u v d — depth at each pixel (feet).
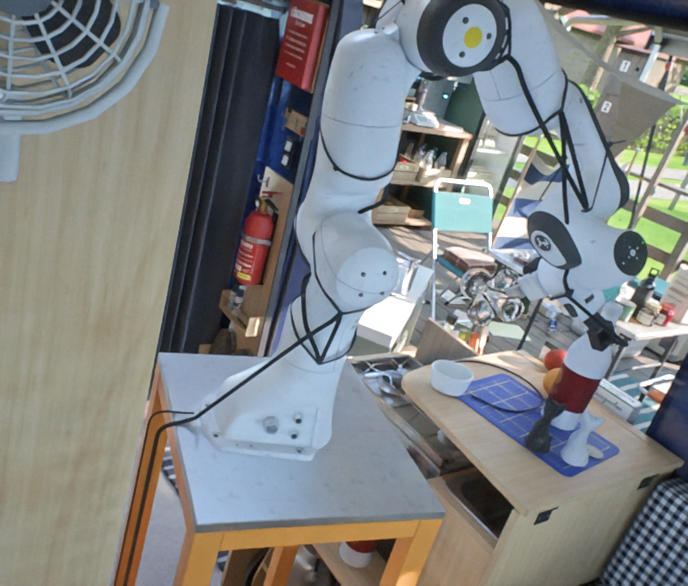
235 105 8.373
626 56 17.217
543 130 3.130
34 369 2.251
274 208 8.366
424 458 4.918
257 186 9.187
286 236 8.455
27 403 2.300
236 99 8.344
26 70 1.821
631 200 18.283
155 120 2.064
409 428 5.031
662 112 4.385
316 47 7.519
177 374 3.976
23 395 2.277
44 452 2.433
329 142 3.021
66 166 1.989
